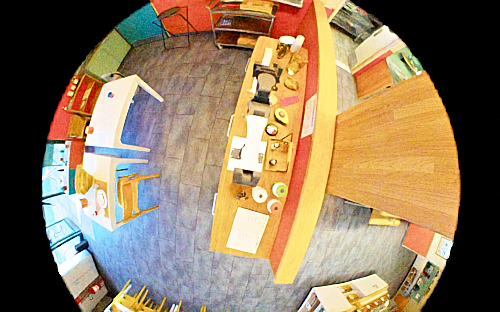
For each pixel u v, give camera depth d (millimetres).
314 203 699
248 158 457
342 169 575
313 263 2071
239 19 1027
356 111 475
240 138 862
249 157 457
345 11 1065
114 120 881
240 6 674
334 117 648
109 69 1042
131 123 1563
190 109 1635
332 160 674
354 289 1955
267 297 2108
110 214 1008
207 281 1974
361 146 450
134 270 1870
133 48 1252
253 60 797
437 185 116
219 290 2015
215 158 1749
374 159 373
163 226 1807
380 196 329
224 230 941
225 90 1636
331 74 611
